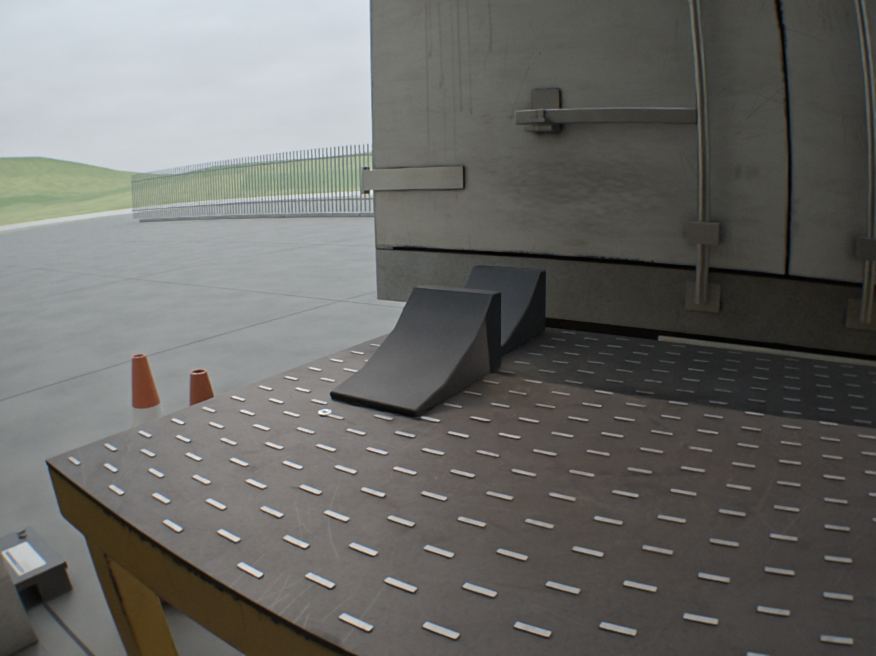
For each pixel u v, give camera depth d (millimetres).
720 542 372
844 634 253
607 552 381
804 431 535
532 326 924
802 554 341
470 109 1296
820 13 841
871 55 787
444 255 1446
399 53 1360
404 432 600
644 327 1216
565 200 1225
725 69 981
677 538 387
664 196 1109
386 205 1471
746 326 1093
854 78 839
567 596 339
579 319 1294
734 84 979
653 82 1066
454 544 404
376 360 748
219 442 576
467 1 1236
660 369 762
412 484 494
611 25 1082
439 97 1330
